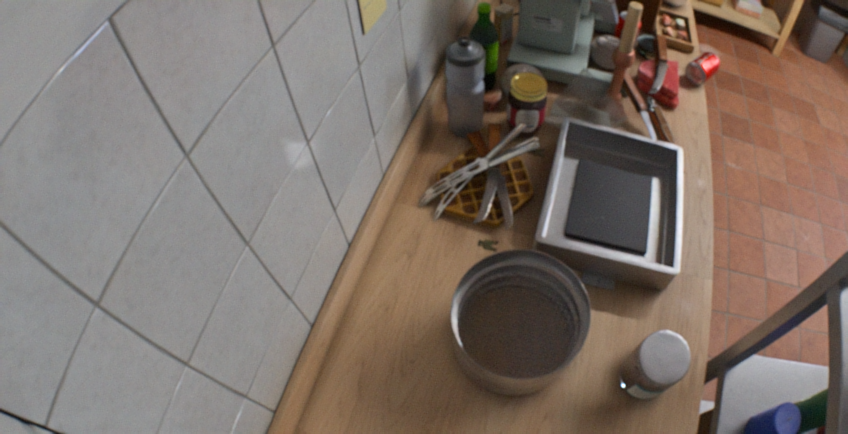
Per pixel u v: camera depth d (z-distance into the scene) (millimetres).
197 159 376
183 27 313
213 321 443
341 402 689
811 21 2499
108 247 286
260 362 556
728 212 1922
